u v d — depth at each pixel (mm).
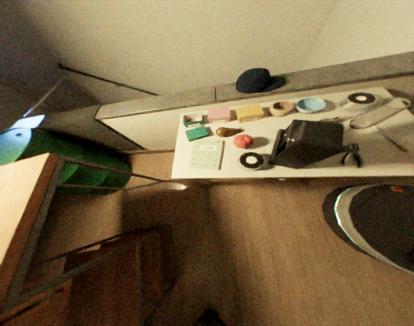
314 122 343
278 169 501
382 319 688
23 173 472
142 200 1335
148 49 1229
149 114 841
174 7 951
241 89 655
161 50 1235
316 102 585
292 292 804
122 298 619
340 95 598
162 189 1344
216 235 1040
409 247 632
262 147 560
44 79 1578
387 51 658
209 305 858
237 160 557
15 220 373
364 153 461
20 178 462
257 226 1008
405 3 582
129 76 1515
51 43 1196
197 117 728
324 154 324
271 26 1046
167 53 1261
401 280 734
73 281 702
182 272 975
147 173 1484
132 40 1160
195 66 1382
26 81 1612
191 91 778
